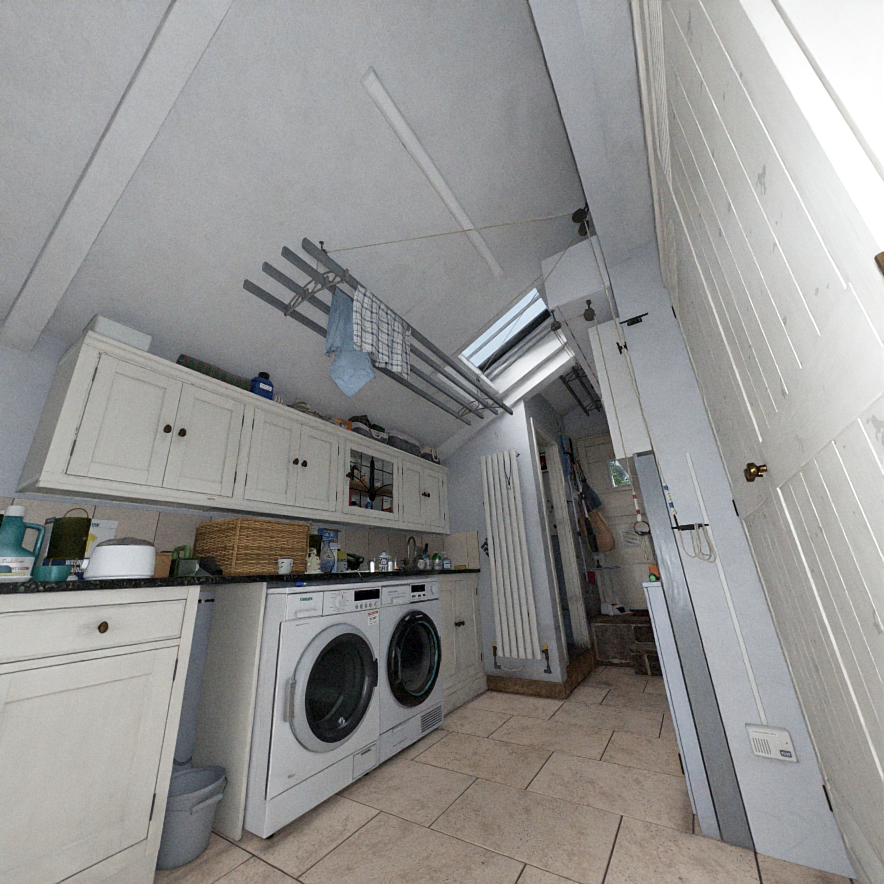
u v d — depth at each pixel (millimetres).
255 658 1543
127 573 1248
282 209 1654
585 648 3399
